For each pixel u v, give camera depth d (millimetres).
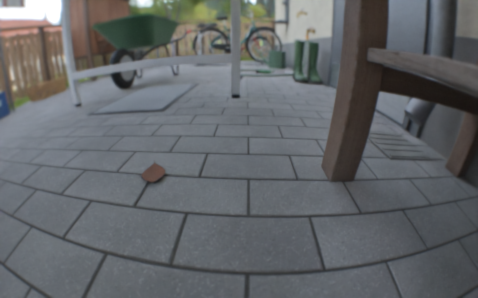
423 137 558
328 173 379
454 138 402
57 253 209
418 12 433
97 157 466
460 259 162
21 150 512
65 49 854
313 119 712
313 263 224
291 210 313
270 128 625
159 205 323
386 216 280
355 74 269
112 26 1190
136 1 10121
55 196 319
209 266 227
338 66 1242
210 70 2356
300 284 200
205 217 302
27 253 190
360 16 222
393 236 241
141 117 748
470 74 82
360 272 201
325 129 626
